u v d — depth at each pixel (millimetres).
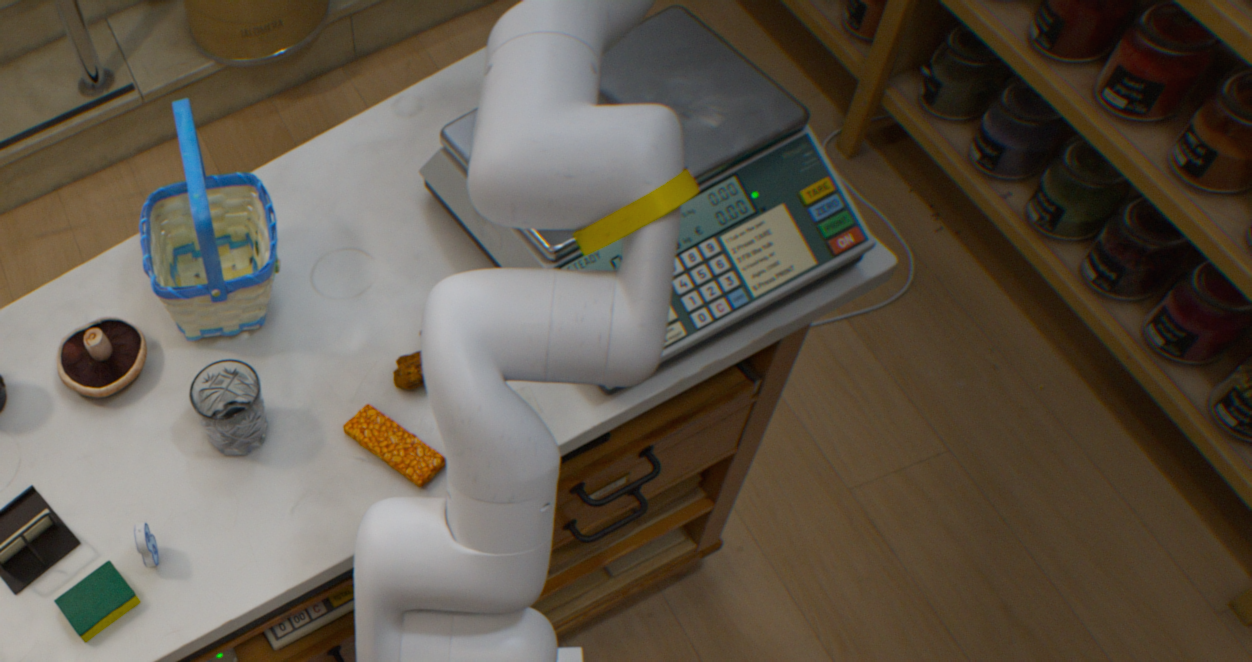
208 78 2572
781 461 1967
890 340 2003
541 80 758
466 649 940
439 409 822
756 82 1157
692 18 1215
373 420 1250
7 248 2695
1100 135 1604
